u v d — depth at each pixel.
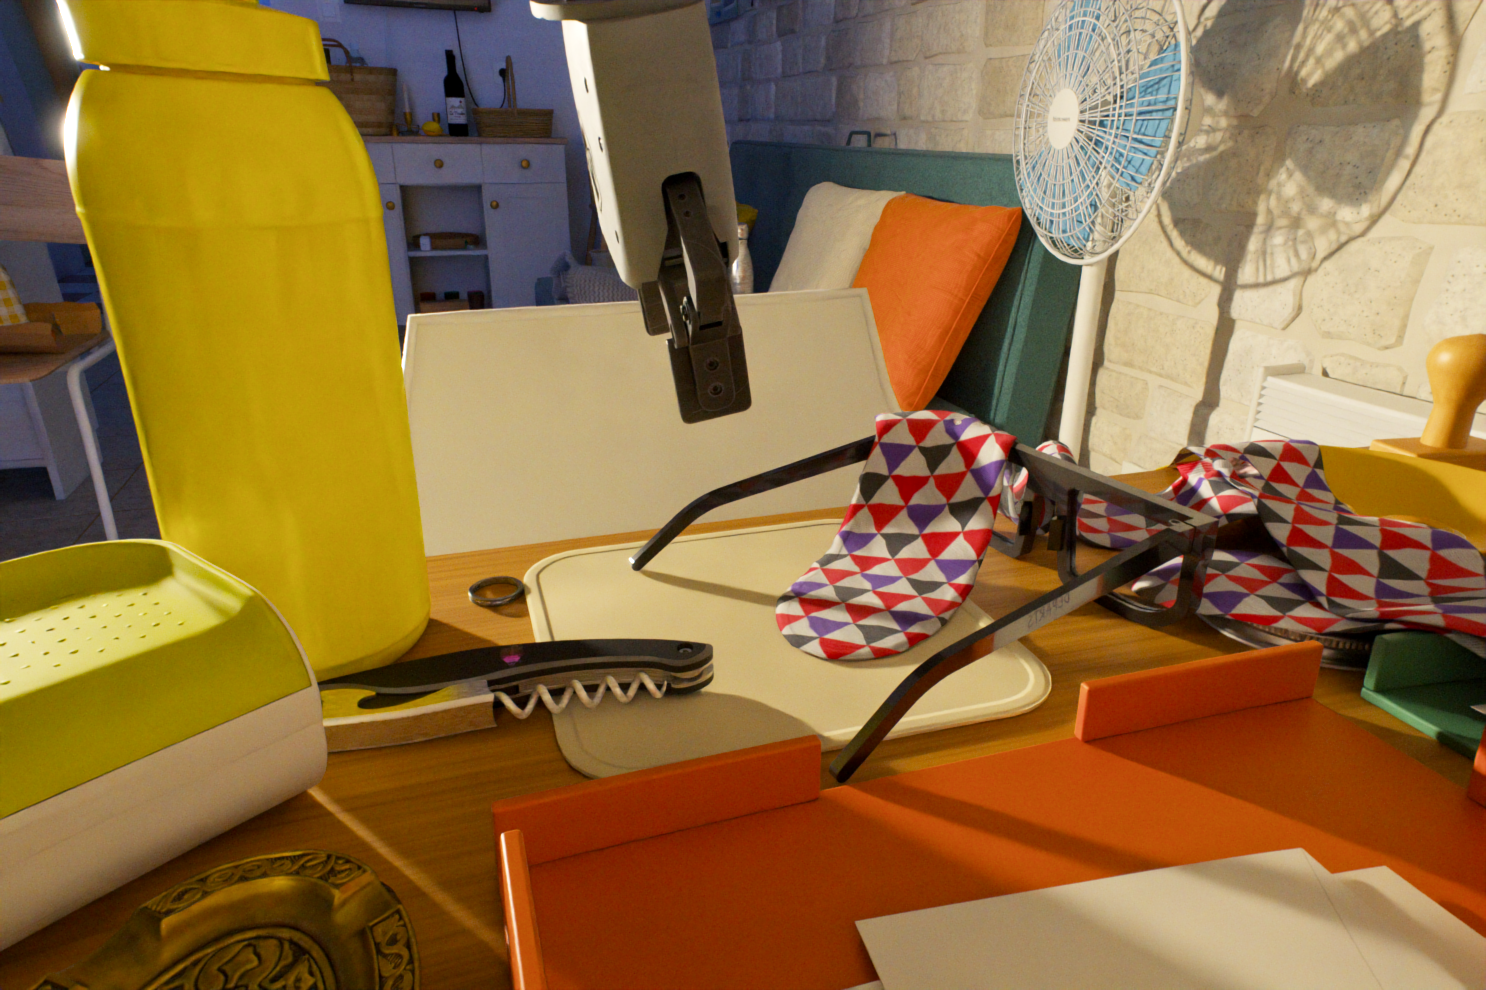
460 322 0.619
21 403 2.384
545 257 4.042
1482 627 0.291
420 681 0.283
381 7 3.910
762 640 0.328
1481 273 1.179
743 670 0.310
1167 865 0.229
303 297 0.260
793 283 2.235
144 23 0.238
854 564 0.379
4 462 2.407
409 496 0.308
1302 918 0.212
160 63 0.241
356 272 0.272
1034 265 1.685
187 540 0.279
